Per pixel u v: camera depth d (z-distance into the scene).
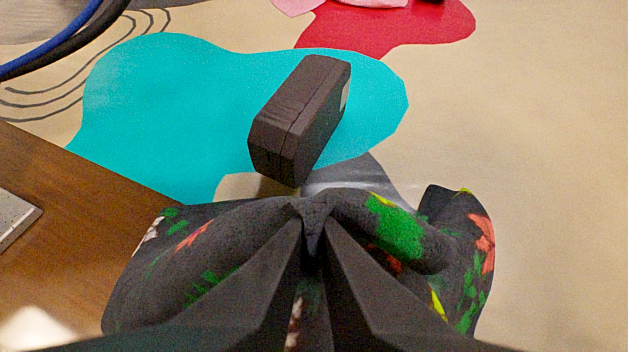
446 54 0.373
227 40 0.396
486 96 0.329
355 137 0.298
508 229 0.241
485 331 0.200
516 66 0.358
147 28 0.415
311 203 0.093
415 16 0.424
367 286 0.061
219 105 0.326
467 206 0.201
